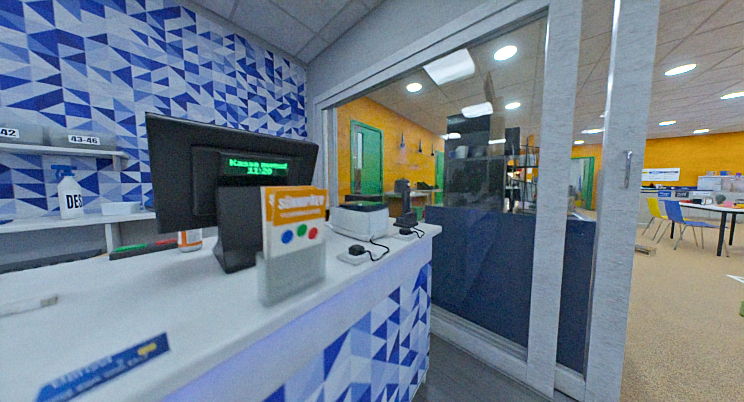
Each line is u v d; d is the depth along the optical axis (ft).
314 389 1.342
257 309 1.000
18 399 0.585
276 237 0.995
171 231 1.471
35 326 0.876
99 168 3.861
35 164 3.354
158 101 4.438
